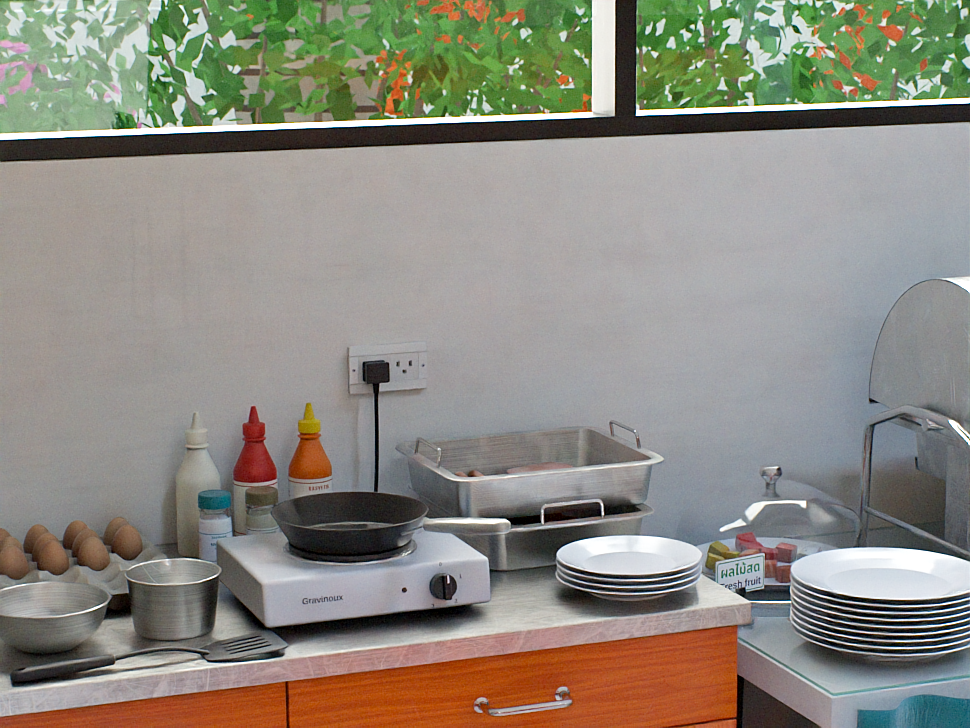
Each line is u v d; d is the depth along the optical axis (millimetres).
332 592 2907
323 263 3351
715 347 3604
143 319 3269
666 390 3586
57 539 3153
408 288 3405
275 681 2802
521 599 3041
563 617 2960
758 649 3127
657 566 3064
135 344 3271
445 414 3460
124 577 3072
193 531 3242
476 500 3166
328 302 3364
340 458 3411
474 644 2890
